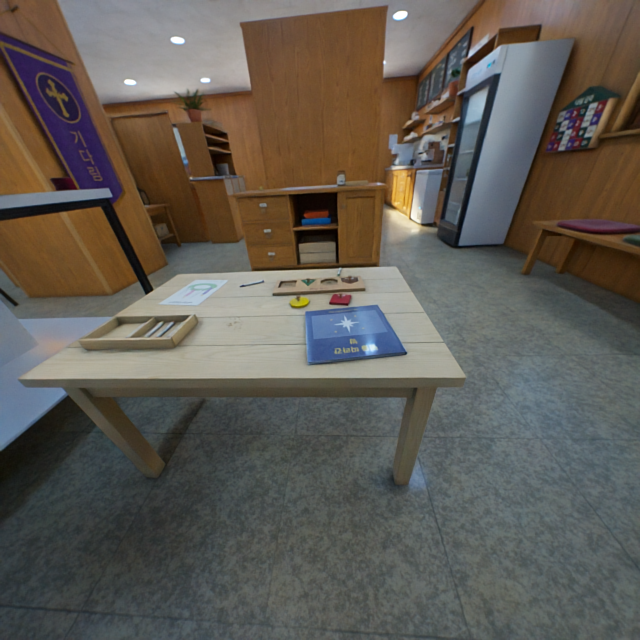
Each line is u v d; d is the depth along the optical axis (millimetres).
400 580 572
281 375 473
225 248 3453
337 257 2498
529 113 2151
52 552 653
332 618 529
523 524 647
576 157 1953
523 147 2284
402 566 592
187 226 3777
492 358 1203
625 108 1635
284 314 681
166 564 619
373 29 1911
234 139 6379
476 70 2277
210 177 3254
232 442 897
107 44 3569
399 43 4089
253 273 990
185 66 4401
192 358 535
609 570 567
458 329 1431
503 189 2478
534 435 855
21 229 1896
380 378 454
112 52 3789
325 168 2439
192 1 2831
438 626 512
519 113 2154
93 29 3212
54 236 1914
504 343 1297
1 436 719
